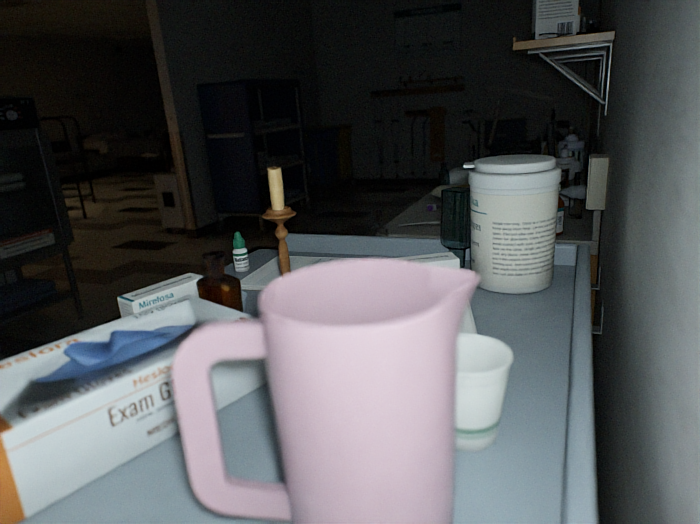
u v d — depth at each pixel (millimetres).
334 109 7843
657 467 345
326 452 260
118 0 7224
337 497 267
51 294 3454
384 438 254
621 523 544
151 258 4908
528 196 656
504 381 391
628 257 608
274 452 421
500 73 6848
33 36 10094
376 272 332
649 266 430
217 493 305
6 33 9575
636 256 527
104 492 393
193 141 5395
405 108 7442
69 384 408
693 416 253
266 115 6291
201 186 5542
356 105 7697
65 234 3375
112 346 470
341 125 7603
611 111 1252
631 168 642
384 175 7858
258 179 5352
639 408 444
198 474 300
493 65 6851
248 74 6209
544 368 516
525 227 668
